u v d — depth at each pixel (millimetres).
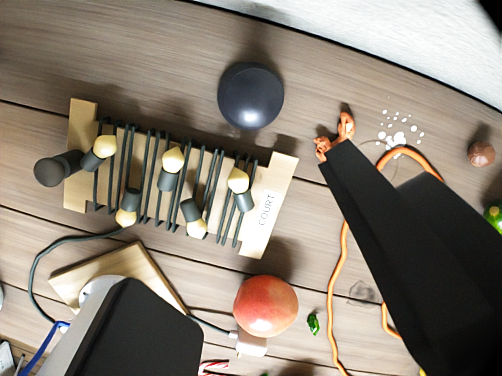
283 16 247
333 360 428
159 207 319
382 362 435
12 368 1842
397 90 285
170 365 65
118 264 373
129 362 57
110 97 305
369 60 276
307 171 323
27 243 384
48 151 331
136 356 59
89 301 356
